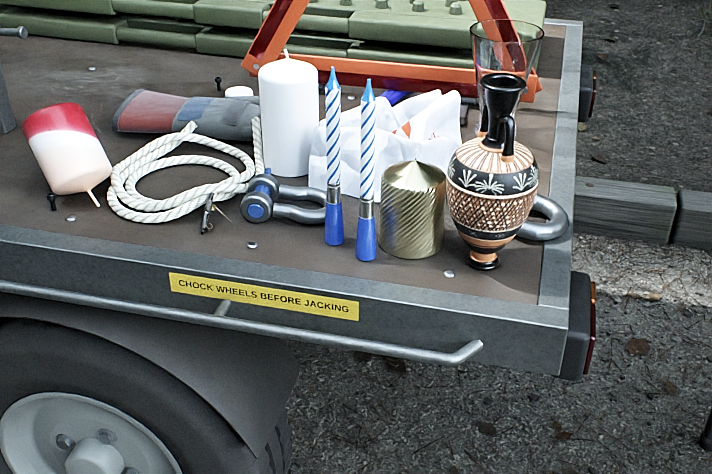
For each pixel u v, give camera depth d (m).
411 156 0.940
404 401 1.529
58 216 0.894
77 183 0.892
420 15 1.271
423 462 1.402
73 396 1.001
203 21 1.309
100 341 0.936
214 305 0.828
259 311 0.818
